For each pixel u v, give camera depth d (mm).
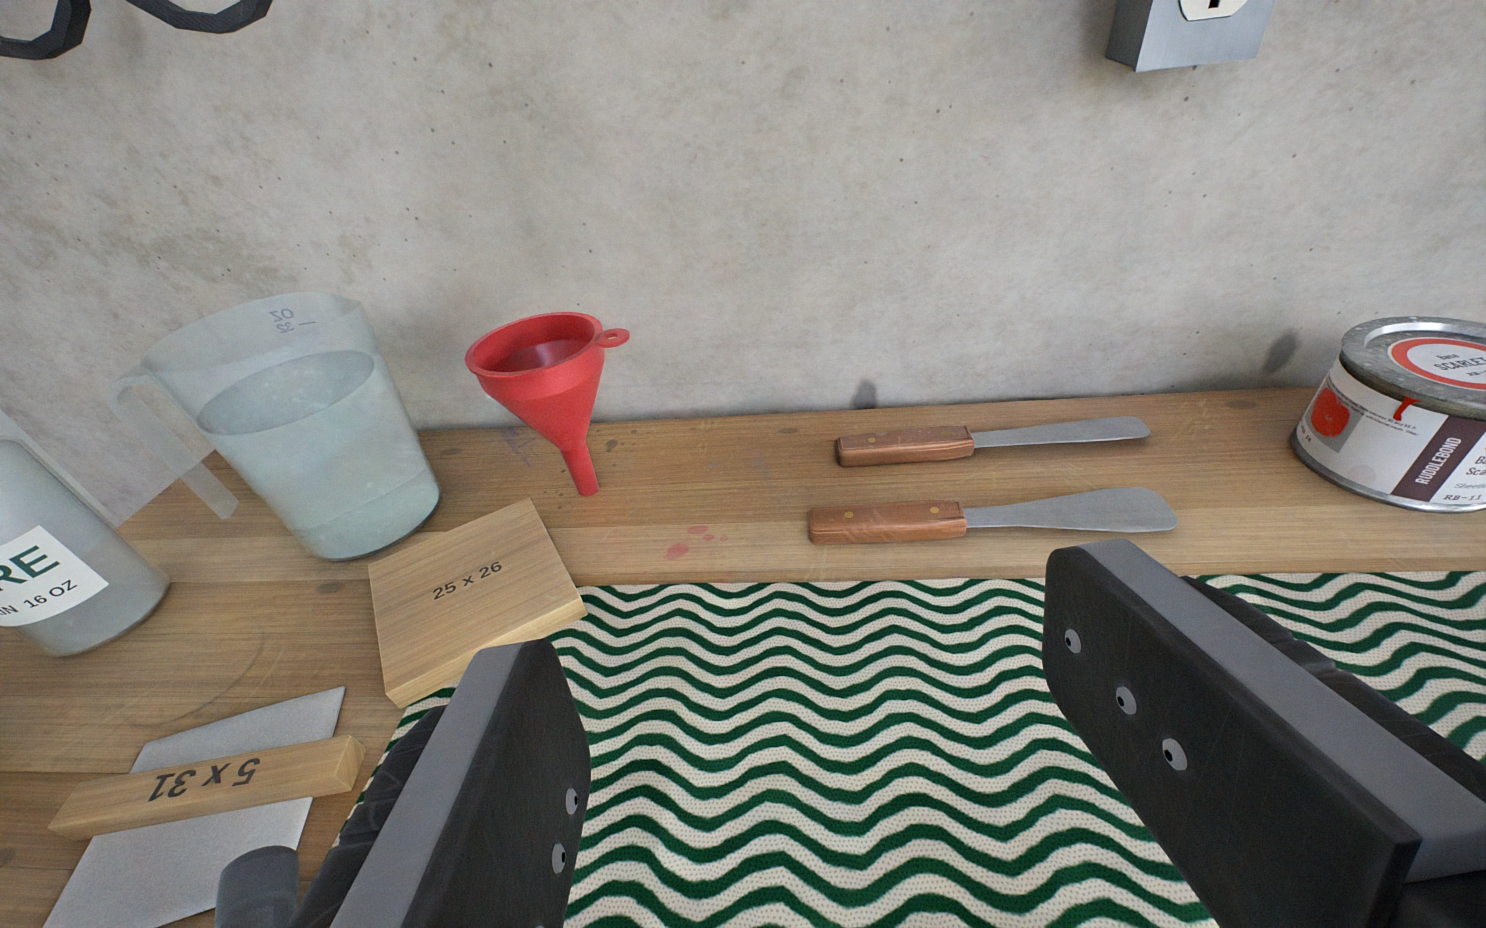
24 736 336
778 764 278
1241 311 441
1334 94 355
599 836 263
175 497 502
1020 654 308
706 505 423
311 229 449
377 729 315
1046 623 72
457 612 348
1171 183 391
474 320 488
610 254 446
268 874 238
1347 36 338
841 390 507
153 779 290
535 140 400
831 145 390
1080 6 338
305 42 374
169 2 336
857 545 378
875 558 369
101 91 399
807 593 352
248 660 360
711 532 401
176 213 449
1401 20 332
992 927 224
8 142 424
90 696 353
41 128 417
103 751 323
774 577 366
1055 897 228
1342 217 397
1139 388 486
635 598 363
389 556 391
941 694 296
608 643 340
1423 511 350
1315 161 377
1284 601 314
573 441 407
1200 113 366
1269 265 419
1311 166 379
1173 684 51
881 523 369
